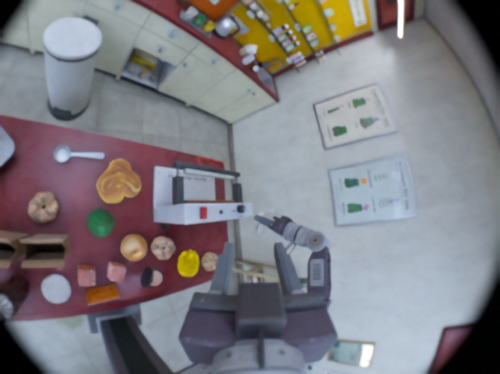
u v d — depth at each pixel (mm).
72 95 739
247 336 81
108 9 584
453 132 706
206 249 703
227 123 2444
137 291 434
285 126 1841
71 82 637
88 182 401
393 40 1002
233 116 2218
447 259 644
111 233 427
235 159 2302
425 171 885
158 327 1084
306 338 75
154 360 453
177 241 607
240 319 79
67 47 451
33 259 179
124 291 401
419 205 897
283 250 199
